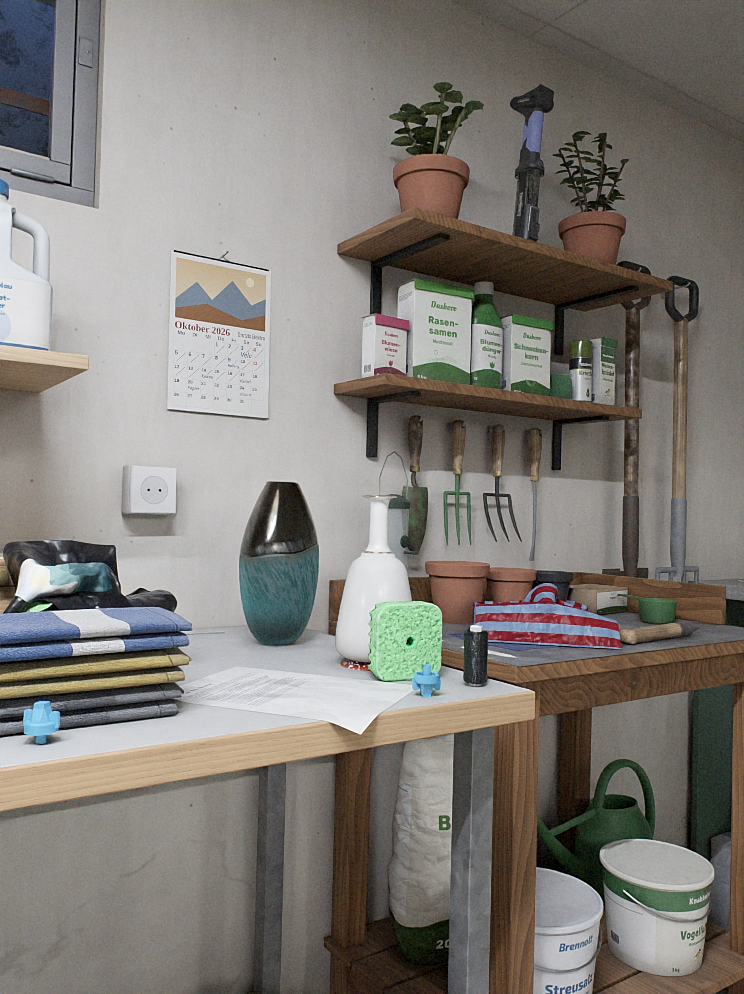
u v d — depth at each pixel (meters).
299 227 1.672
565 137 2.118
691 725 2.417
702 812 2.382
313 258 1.690
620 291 1.921
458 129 1.913
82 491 1.425
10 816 1.358
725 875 1.877
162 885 1.505
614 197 1.942
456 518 1.859
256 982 1.562
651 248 2.317
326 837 1.704
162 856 1.505
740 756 1.673
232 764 0.825
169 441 1.515
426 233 1.577
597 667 1.343
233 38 1.590
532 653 1.357
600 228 1.894
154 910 1.496
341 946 1.650
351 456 1.742
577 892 1.487
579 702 1.377
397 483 1.810
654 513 2.321
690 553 2.417
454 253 1.695
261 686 1.049
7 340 1.149
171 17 1.519
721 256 2.509
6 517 1.356
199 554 1.547
